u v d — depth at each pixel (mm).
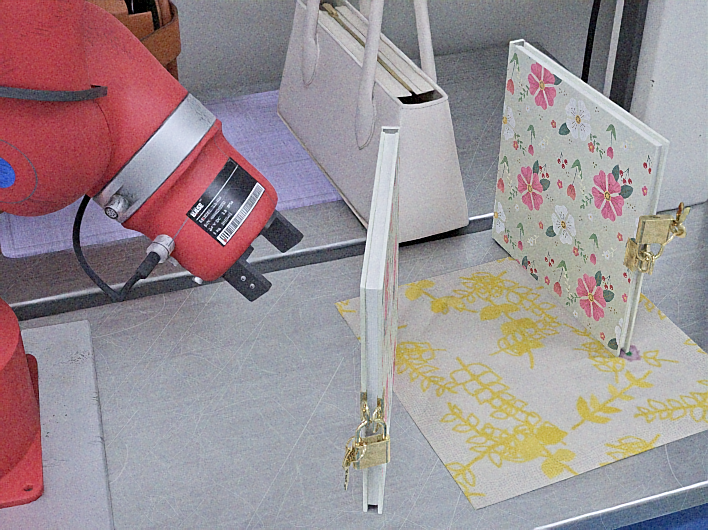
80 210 598
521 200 812
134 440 688
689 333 774
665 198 889
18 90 482
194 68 1077
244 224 583
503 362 747
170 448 682
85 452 663
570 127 730
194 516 638
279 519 636
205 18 1052
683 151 866
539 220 796
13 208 531
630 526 676
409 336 769
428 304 799
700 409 710
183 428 697
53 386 710
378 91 831
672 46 804
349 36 907
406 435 692
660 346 761
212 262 579
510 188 822
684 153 868
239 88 1078
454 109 1043
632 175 682
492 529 631
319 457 676
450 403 714
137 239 867
